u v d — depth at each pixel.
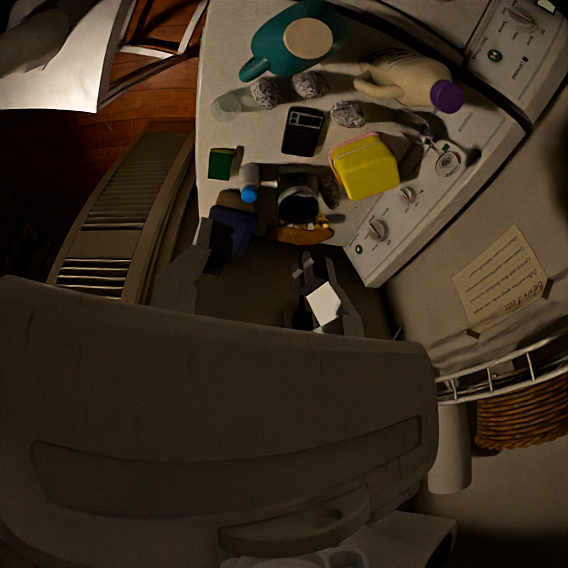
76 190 1.299
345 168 0.435
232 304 0.760
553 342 0.259
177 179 0.817
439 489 0.311
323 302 0.113
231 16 0.207
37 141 0.791
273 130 0.448
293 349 0.070
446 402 0.281
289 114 0.401
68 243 0.566
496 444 0.204
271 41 0.152
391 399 0.083
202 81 0.324
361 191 0.478
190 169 0.974
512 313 0.379
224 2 0.176
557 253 0.256
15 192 1.033
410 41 0.273
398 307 0.830
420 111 0.377
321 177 0.575
